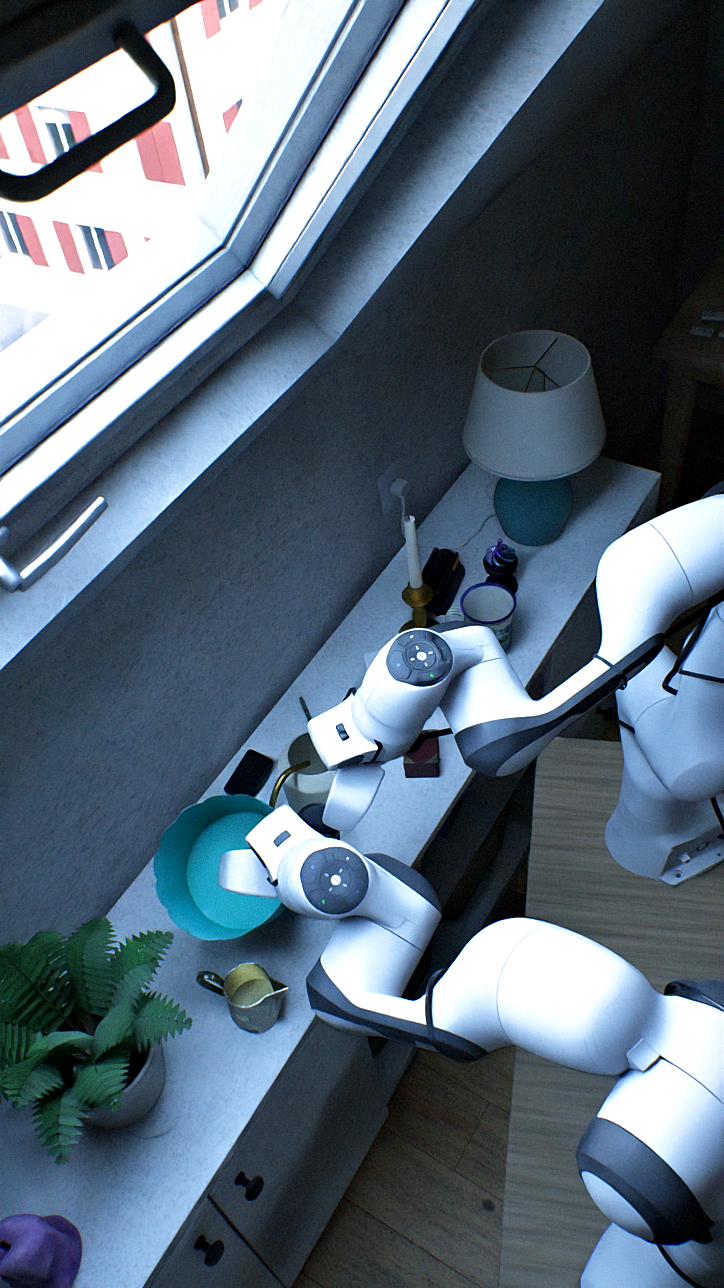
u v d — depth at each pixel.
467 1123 2.008
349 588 1.947
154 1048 1.295
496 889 2.226
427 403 1.964
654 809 1.590
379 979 1.105
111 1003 1.273
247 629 1.687
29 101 0.356
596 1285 1.032
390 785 1.677
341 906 1.081
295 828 1.233
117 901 1.631
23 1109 1.401
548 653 1.831
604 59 1.457
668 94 2.500
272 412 1.413
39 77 0.349
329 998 1.096
